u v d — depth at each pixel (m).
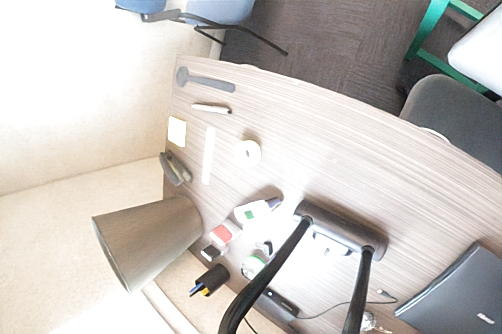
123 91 0.894
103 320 0.414
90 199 0.756
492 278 0.147
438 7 0.250
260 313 0.545
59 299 0.356
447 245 0.215
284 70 1.048
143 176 1.048
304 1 0.860
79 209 0.681
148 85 0.999
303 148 0.347
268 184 0.412
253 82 0.377
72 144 0.774
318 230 0.317
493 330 0.129
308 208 0.336
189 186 0.593
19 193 0.580
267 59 1.091
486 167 0.166
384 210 0.279
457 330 0.180
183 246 0.520
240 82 0.395
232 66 0.397
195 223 0.567
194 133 0.521
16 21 0.338
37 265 0.398
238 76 0.394
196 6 0.754
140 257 0.394
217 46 1.235
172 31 0.935
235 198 0.481
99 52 0.692
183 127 0.533
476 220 0.181
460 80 0.465
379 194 0.280
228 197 0.495
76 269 0.465
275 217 0.420
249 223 0.472
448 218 0.212
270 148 0.389
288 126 0.355
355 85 0.844
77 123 0.757
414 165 0.238
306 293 0.413
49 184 0.716
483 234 0.173
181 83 0.507
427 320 0.222
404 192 0.254
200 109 0.470
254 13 1.054
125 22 0.711
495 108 0.259
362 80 0.817
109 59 0.749
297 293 0.431
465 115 0.313
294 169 0.367
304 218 0.323
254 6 1.039
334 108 0.297
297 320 0.453
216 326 0.476
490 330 0.134
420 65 0.633
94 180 0.875
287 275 0.437
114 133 0.959
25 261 0.382
